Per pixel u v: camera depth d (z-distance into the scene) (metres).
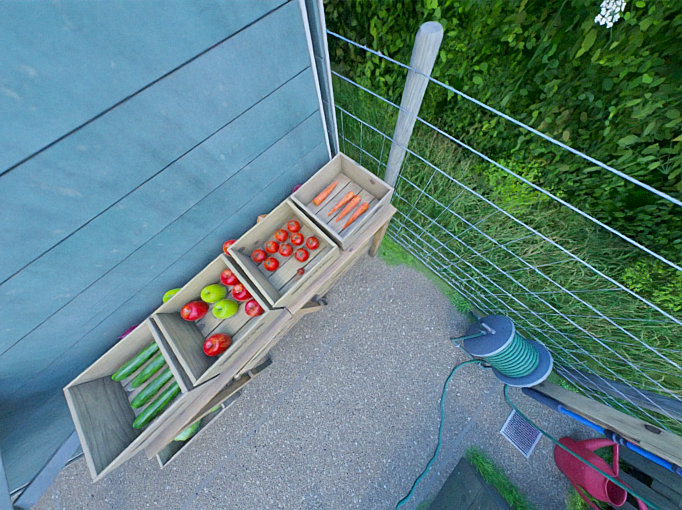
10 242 0.337
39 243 0.364
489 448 1.063
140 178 0.409
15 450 0.664
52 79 0.265
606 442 0.930
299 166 0.747
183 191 0.492
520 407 1.111
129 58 0.299
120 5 0.265
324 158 0.826
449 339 1.251
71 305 0.481
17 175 0.297
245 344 0.577
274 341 1.019
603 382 0.939
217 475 1.111
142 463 1.155
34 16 0.231
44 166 0.310
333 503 1.037
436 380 1.183
